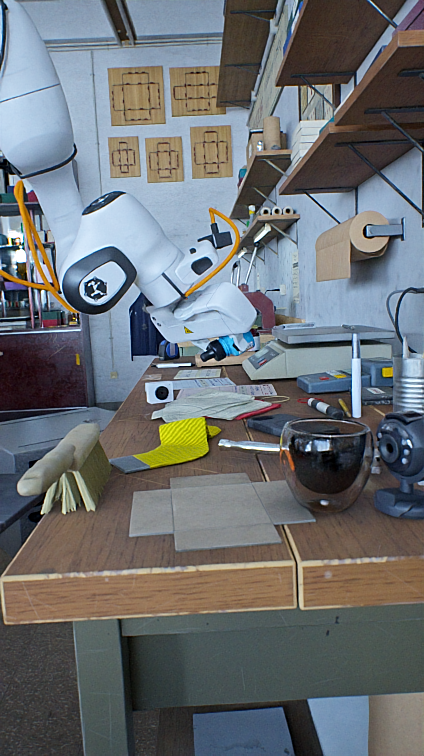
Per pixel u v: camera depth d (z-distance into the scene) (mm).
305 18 1525
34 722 1514
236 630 551
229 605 465
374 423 922
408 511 531
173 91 5395
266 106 3989
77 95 5403
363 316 1977
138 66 5380
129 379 5772
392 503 537
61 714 1539
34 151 766
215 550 489
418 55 877
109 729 518
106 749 521
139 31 5227
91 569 465
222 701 560
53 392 5452
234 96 4962
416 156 1444
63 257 893
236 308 888
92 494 613
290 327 1612
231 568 461
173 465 744
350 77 1964
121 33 4483
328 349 1391
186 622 510
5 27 692
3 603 461
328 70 1892
